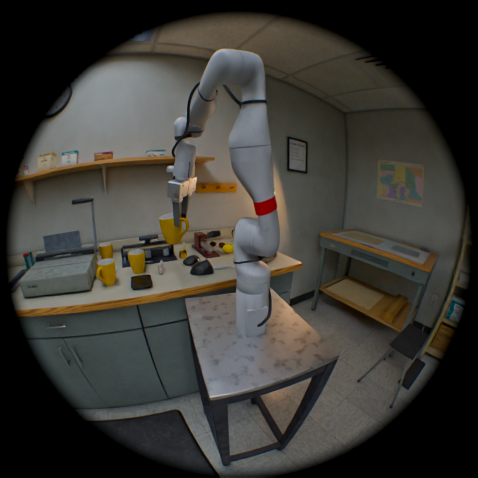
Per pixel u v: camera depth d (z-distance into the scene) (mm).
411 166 1502
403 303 1520
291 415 973
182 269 1050
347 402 988
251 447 748
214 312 688
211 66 308
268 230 472
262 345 532
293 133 1763
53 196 941
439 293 1336
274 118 1622
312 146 1919
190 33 778
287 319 651
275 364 459
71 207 1039
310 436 782
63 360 646
